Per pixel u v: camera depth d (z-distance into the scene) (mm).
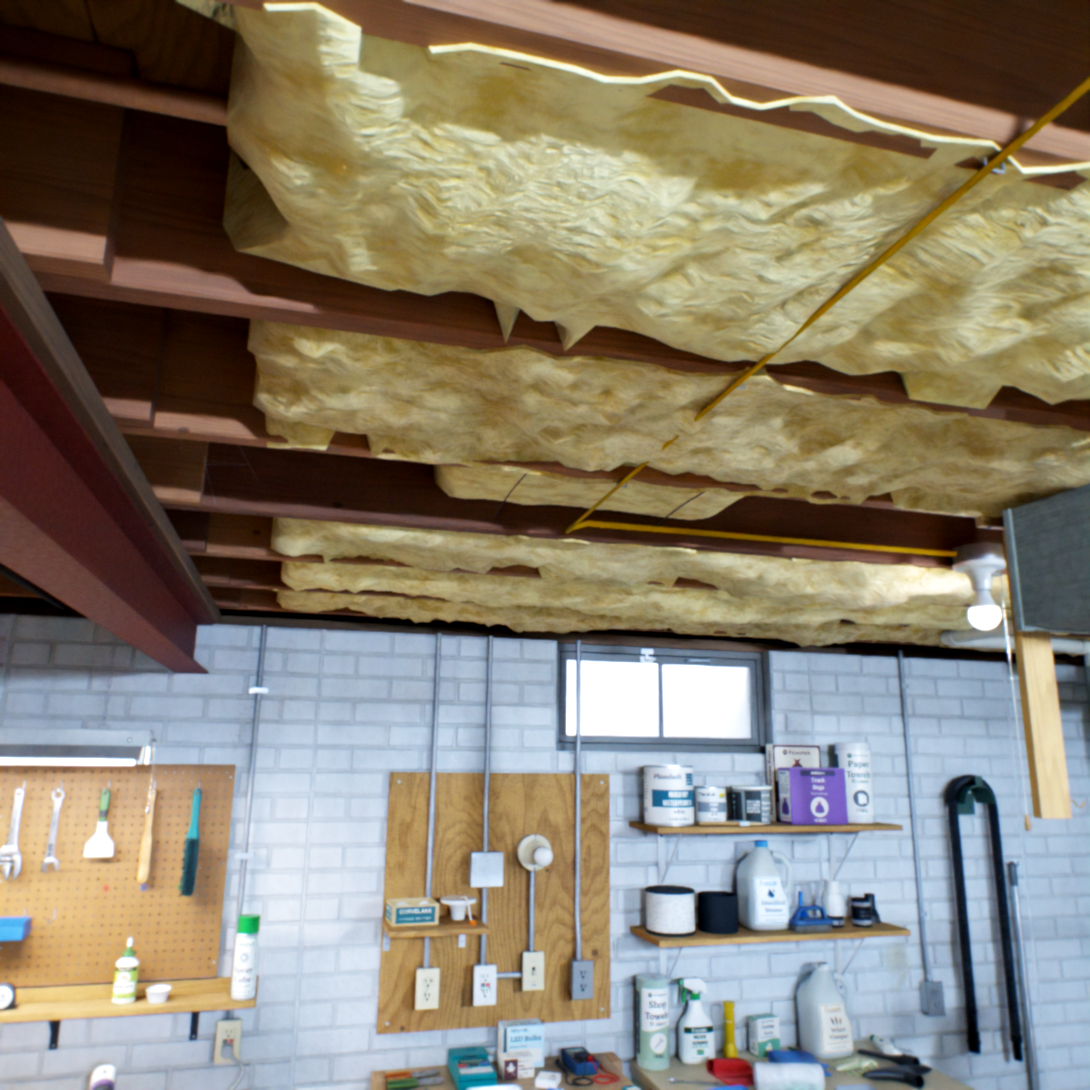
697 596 2372
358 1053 2650
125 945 2523
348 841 2769
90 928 2509
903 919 3225
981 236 720
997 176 662
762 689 3341
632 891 2977
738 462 1247
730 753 3189
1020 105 633
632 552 1884
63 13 810
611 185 672
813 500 1498
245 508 1618
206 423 1230
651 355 977
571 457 1262
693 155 658
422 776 2854
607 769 3047
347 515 1666
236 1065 2555
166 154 876
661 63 558
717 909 2845
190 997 2509
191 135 888
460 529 1736
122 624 1683
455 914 2689
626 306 843
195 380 1239
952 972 3231
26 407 1016
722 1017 2967
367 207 706
